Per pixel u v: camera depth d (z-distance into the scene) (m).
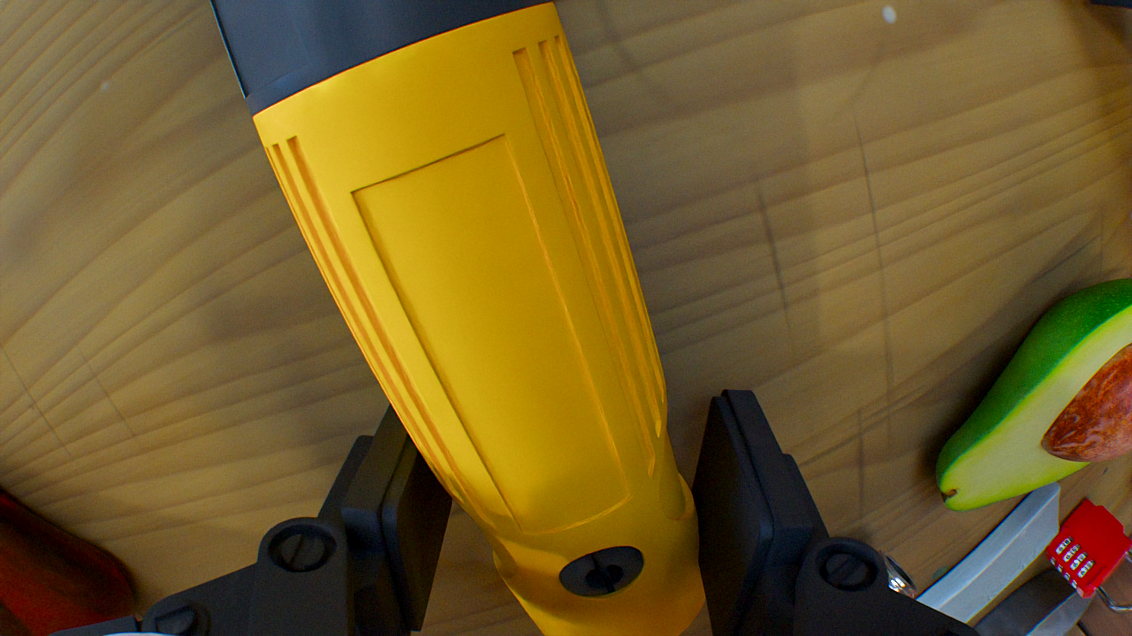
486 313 0.065
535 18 0.057
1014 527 0.184
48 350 0.099
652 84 0.103
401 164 0.055
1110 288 0.112
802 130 0.111
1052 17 0.106
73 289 0.096
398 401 0.076
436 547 0.101
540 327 0.067
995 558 0.183
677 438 0.136
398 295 0.063
